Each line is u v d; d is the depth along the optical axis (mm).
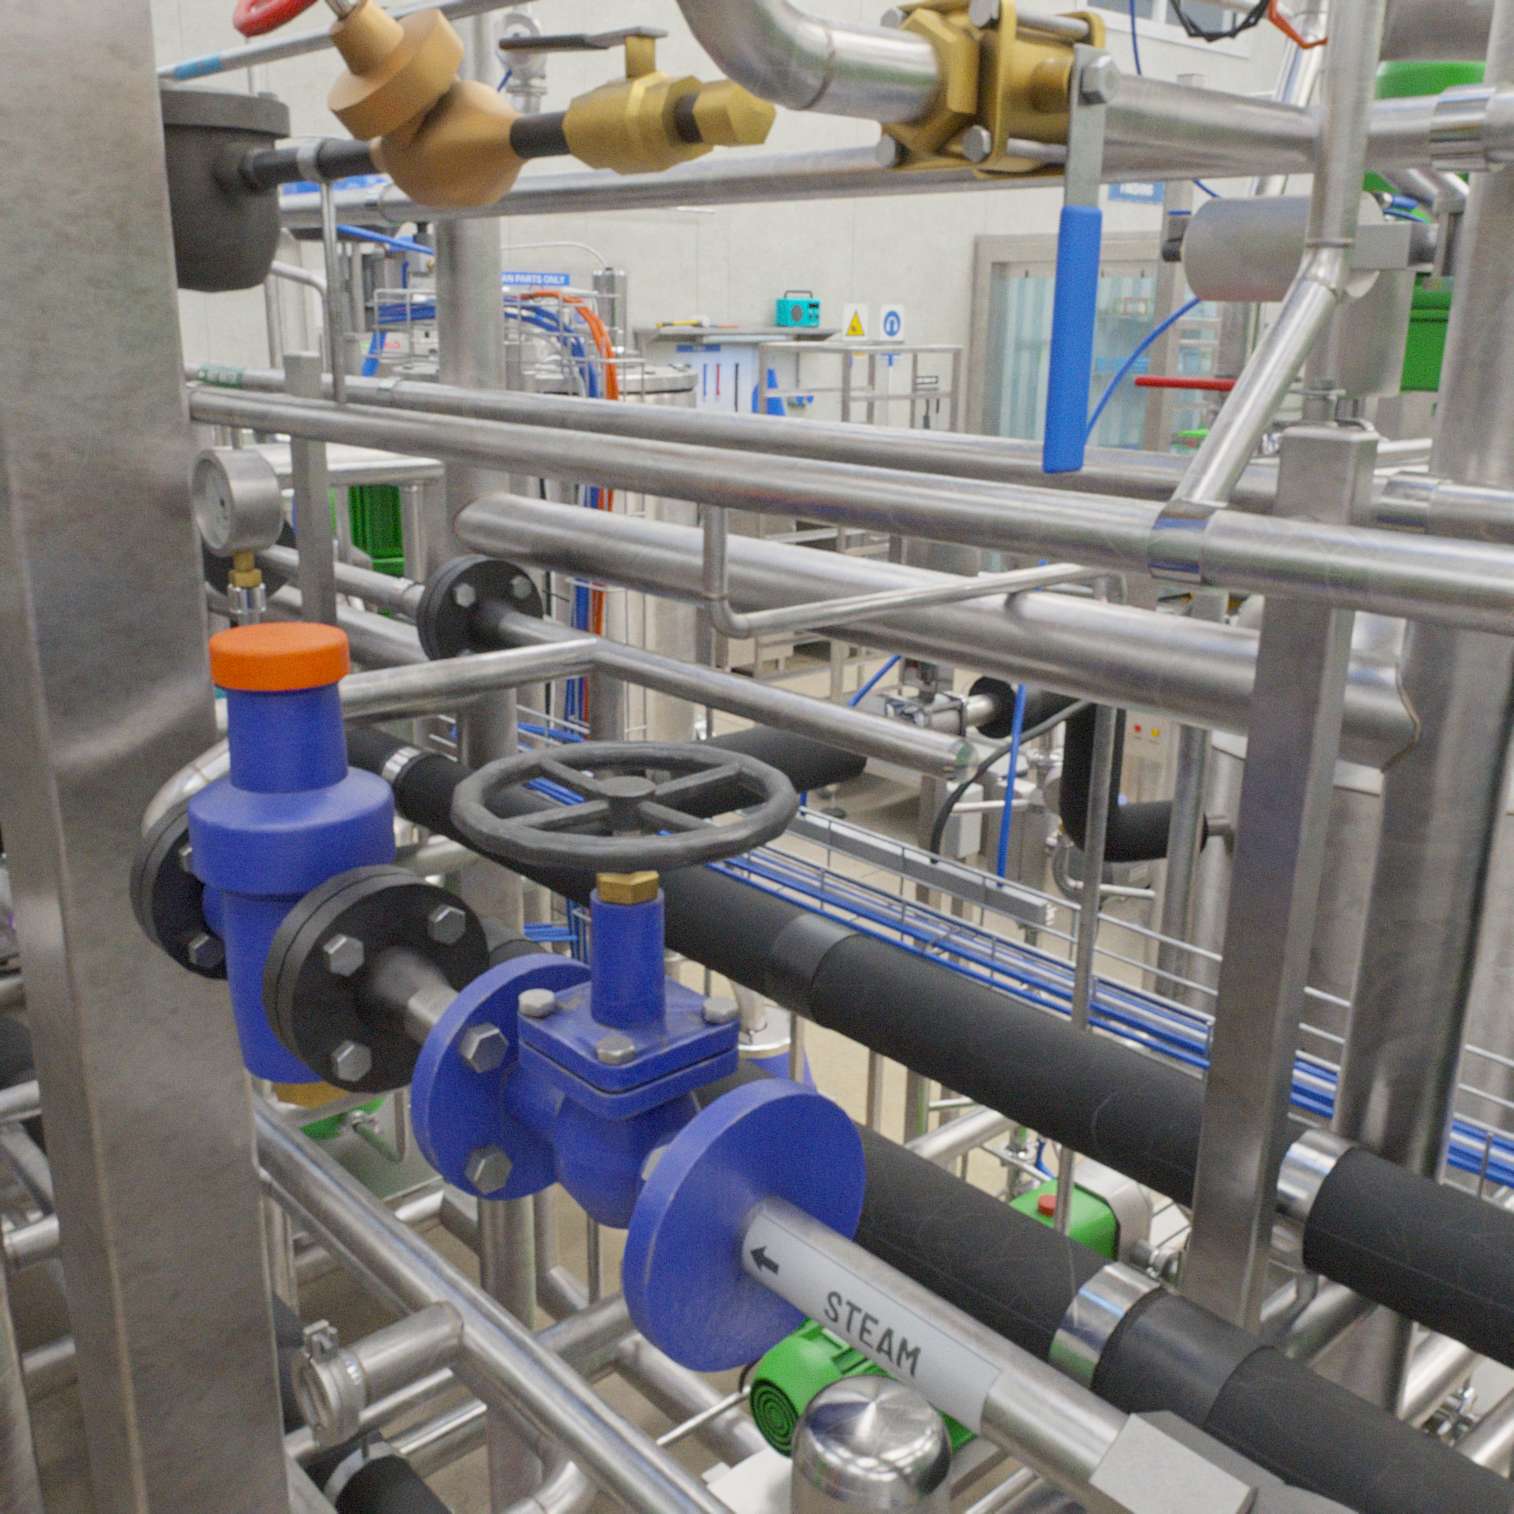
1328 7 1461
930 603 892
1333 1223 751
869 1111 2928
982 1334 478
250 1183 1152
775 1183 551
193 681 1031
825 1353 1987
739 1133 531
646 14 7156
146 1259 1108
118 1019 1051
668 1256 521
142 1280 1110
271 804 755
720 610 782
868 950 1008
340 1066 722
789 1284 522
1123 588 1021
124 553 980
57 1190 1157
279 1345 1749
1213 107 621
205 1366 1163
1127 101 583
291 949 714
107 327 942
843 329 8469
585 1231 3131
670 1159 524
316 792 766
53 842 996
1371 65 574
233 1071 1120
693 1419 2208
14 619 963
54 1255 1432
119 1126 1070
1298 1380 608
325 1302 2897
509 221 6925
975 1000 938
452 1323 1000
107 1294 1104
